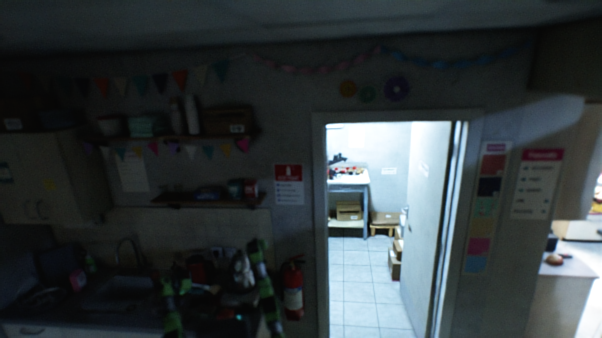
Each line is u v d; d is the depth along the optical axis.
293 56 1.825
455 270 2.175
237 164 2.114
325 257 2.277
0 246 2.138
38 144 1.906
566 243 4.176
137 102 2.046
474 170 1.914
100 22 0.853
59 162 1.933
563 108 1.743
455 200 2.042
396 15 1.007
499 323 2.298
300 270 2.248
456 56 1.719
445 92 1.791
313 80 1.859
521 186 1.921
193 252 2.411
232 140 2.057
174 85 1.975
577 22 1.364
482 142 1.854
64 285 2.368
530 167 1.874
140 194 2.296
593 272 2.231
